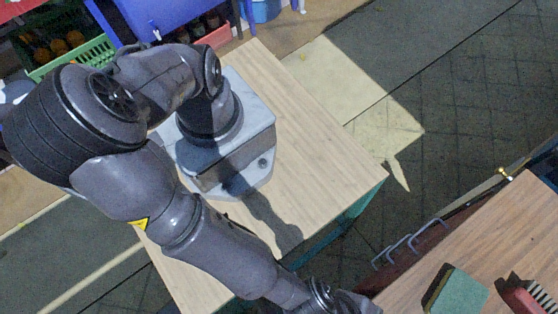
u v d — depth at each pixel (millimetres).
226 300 669
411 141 1537
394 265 889
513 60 1683
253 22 1768
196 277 690
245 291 292
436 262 606
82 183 213
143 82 302
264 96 860
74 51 1346
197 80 446
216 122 565
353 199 737
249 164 735
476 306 545
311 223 721
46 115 193
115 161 212
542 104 1574
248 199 751
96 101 203
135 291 1342
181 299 674
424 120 1576
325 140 799
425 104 1611
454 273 567
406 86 1658
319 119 823
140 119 238
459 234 624
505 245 611
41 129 195
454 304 548
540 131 1519
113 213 224
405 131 1559
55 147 199
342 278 1317
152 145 244
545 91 1601
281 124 824
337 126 812
